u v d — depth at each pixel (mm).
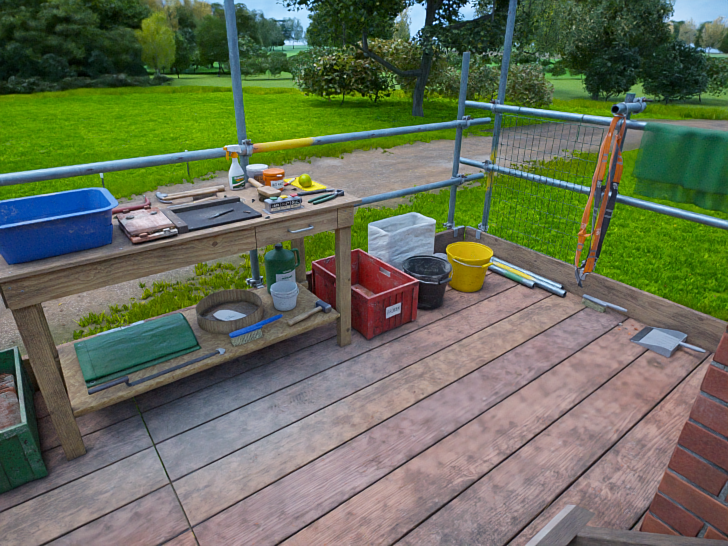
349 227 2305
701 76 39250
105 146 20738
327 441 1961
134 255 1699
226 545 1542
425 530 1597
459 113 3388
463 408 2147
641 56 45952
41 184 14748
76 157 18491
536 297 3116
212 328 2289
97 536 1563
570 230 11241
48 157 18317
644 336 2687
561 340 2655
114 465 1834
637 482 1778
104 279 1665
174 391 2236
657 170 2531
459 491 1742
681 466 1013
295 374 2362
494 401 2191
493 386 2289
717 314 7644
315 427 2033
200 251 1851
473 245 3292
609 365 2446
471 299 3085
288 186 2439
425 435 1995
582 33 44252
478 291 3187
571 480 1787
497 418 2089
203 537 1566
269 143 2506
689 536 1036
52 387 1708
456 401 2190
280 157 18244
